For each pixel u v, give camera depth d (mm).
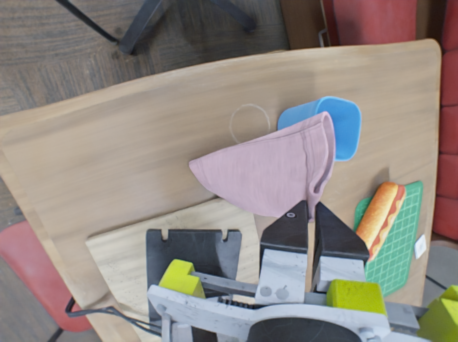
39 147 227
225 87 276
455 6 626
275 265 111
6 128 214
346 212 383
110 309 270
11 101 756
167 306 108
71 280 271
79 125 235
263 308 93
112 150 254
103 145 249
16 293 915
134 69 867
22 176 228
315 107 210
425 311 97
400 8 646
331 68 312
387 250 448
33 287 516
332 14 620
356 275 99
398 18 652
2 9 700
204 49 930
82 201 255
